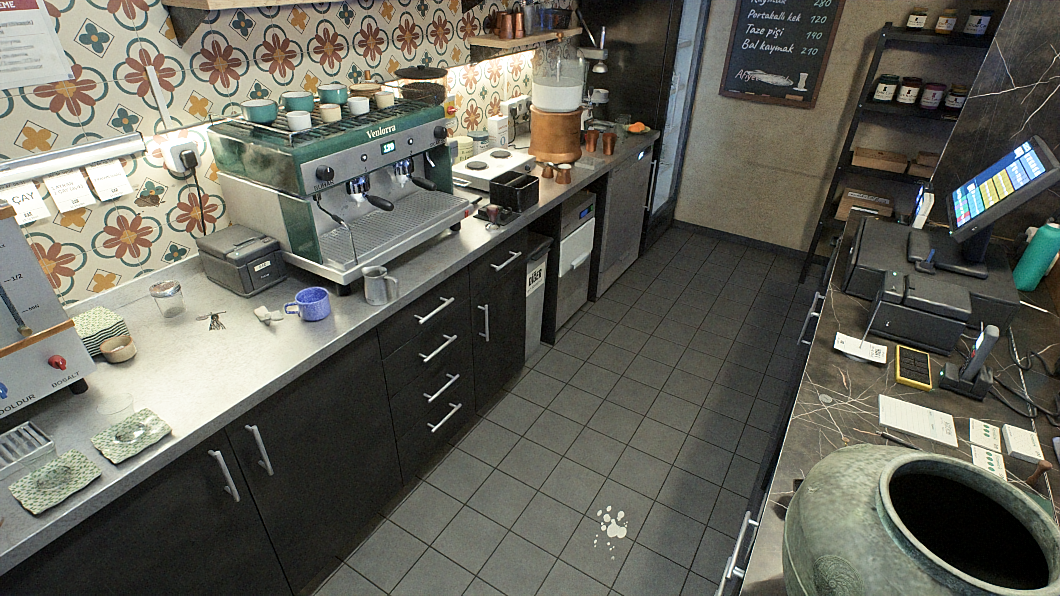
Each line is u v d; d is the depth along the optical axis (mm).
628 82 3246
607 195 2922
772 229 3819
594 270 3165
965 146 1953
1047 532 641
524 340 2526
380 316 1573
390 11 2066
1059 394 1283
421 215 1879
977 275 1538
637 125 3194
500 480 2161
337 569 1834
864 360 1382
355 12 1935
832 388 1298
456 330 1989
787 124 3464
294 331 1469
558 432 2385
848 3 3021
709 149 3795
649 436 2378
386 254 1664
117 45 1364
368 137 1591
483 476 2175
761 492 2142
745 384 2683
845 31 3087
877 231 1801
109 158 1418
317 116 1672
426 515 2018
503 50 2744
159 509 1168
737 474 2214
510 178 2294
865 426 1194
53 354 1151
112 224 1477
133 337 1429
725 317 3178
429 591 1779
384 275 1555
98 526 1064
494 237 1984
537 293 2626
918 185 3241
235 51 1619
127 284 1543
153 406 1218
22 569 966
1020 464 1112
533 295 2593
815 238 3360
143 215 1538
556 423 2430
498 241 2016
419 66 1971
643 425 2433
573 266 2875
